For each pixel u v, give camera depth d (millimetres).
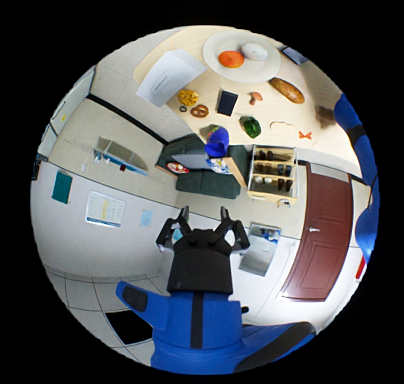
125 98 713
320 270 628
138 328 438
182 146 1383
